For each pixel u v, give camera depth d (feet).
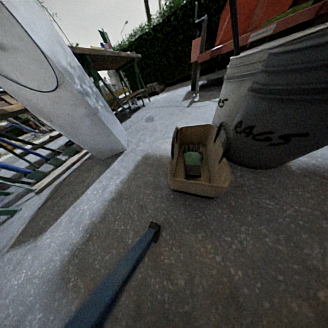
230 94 1.384
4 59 0.928
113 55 3.465
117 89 6.321
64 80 1.172
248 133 0.893
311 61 0.456
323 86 0.454
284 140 0.717
